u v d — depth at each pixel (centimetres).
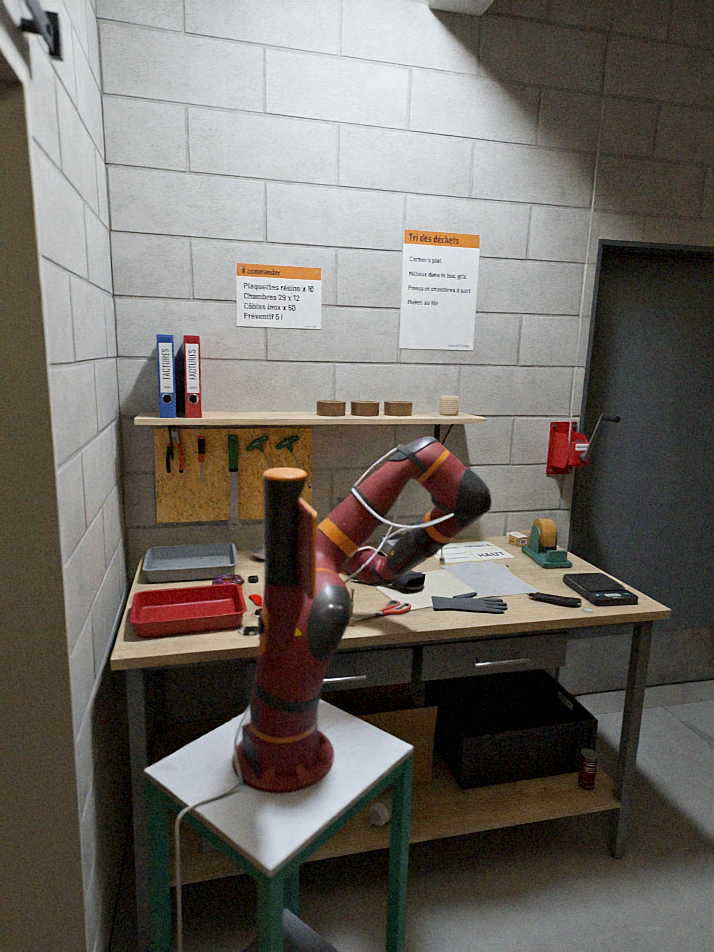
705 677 320.8
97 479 165.5
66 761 131.3
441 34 212.1
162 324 209.0
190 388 195.1
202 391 216.5
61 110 134.3
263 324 216.7
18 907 135.3
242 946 173.5
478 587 198.6
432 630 168.5
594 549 288.5
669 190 244.1
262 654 119.7
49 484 119.4
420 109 215.2
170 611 174.9
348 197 215.3
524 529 259.4
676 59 234.1
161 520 220.5
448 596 190.9
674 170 243.0
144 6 189.9
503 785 207.7
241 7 196.1
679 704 299.2
